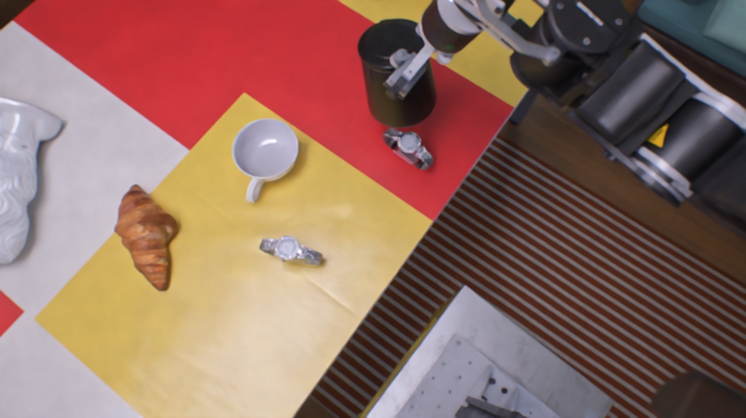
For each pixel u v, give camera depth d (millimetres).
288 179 719
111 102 760
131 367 635
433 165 726
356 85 770
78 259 680
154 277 647
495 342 864
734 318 1337
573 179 1475
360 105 758
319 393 1276
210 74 776
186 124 748
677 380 252
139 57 787
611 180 1474
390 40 580
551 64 376
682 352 1308
